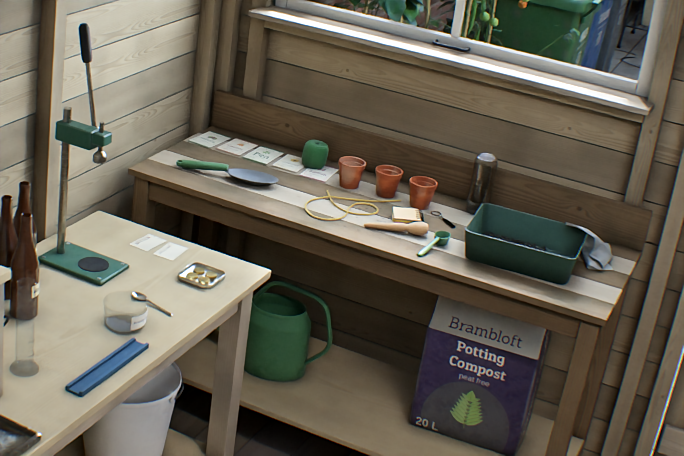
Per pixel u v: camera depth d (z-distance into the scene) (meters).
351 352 3.676
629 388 3.269
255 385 3.437
